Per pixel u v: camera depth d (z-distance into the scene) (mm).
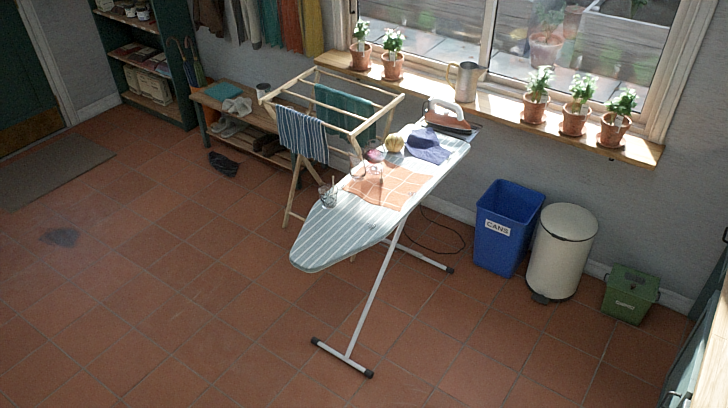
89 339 2941
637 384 2688
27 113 4282
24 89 4194
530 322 2982
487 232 3094
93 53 4532
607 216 2978
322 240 2223
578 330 2937
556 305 3071
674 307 3023
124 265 3357
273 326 2987
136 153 4281
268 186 3935
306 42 3513
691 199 2659
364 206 2382
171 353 2866
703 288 2838
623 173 2791
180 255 3415
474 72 2815
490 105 2895
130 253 3436
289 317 3032
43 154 4276
